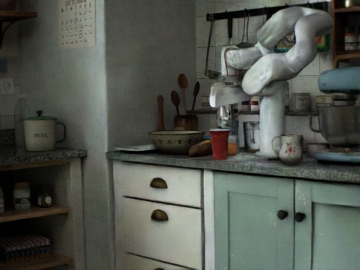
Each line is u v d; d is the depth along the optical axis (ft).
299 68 7.857
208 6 10.634
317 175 7.069
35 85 11.093
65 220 10.274
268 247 7.761
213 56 10.628
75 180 10.137
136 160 9.199
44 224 10.735
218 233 8.294
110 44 9.741
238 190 8.015
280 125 8.237
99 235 10.045
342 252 7.016
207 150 8.689
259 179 7.771
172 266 8.943
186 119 10.193
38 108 11.062
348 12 8.523
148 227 9.246
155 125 10.396
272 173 7.512
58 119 10.642
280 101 8.218
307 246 7.320
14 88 11.350
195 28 10.911
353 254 6.914
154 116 10.376
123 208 9.666
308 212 7.288
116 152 9.570
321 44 8.961
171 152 8.957
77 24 10.104
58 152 9.730
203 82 10.823
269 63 7.788
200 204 8.490
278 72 7.799
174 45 10.607
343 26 8.730
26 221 11.154
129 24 9.968
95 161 9.990
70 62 10.311
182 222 8.748
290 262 7.503
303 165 7.539
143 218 9.310
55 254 10.417
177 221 8.816
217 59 10.571
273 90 8.185
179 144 8.842
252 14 9.961
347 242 6.964
